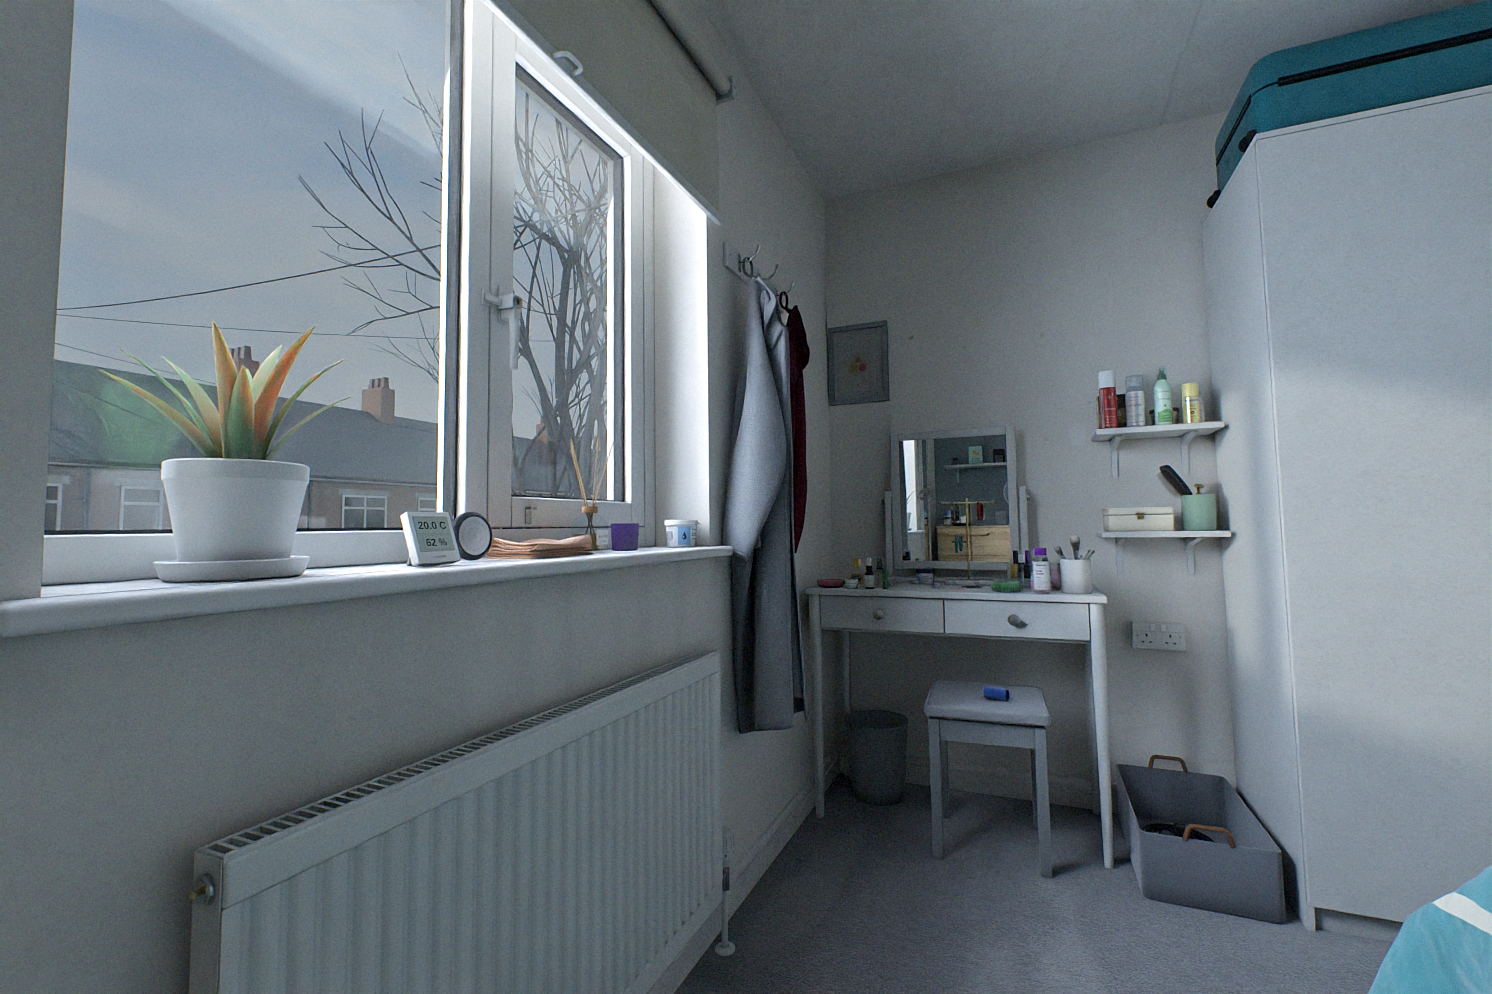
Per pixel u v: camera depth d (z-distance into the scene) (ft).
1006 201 7.950
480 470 3.772
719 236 5.722
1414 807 4.766
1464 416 4.772
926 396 8.210
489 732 3.100
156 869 1.915
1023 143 7.637
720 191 5.779
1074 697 7.363
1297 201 5.244
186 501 2.175
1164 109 7.041
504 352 3.988
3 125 1.685
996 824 6.858
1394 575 4.881
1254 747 6.066
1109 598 7.277
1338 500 5.037
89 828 1.784
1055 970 4.615
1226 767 6.765
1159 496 7.137
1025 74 6.460
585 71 3.902
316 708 2.359
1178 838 5.386
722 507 5.562
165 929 1.929
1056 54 6.189
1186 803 6.767
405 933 2.402
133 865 1.867
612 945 3.515
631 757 3.748
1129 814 6.058
